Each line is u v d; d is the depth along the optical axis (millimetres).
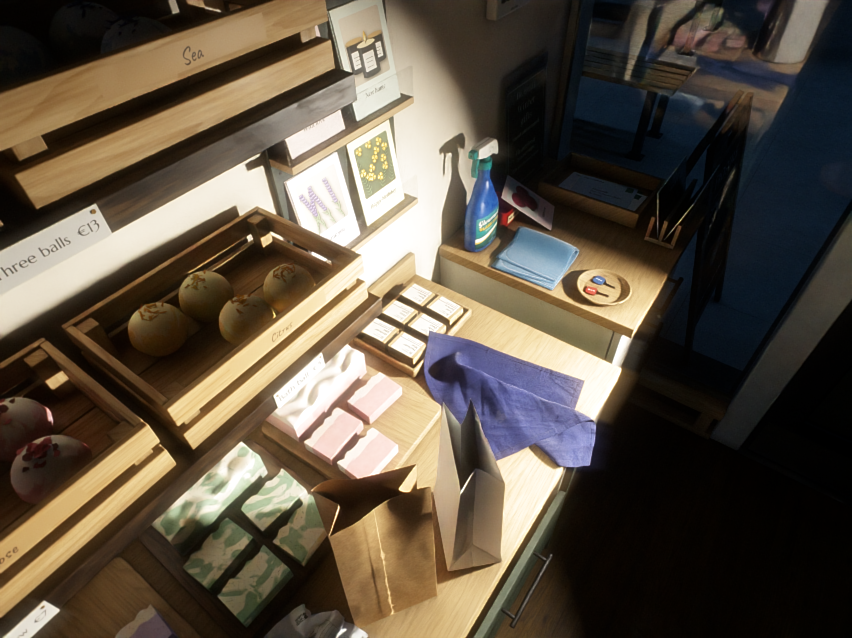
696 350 2237
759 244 2723
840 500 1765
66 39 430
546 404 966
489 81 1197
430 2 925
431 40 969
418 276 1243
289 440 921
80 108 347
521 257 1268
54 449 489
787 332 1524
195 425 555
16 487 480
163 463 539
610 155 3391
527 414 961
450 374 1023
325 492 592
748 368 1796
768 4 5467
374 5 799
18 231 341
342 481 582
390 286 1178
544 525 1342
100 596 750
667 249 1291
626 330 1121
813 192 3043
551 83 1475
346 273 664
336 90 504
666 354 2226
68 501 463
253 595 725
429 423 939
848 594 1566
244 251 764
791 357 1562
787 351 1559
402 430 930
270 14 431
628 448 1921
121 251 648
